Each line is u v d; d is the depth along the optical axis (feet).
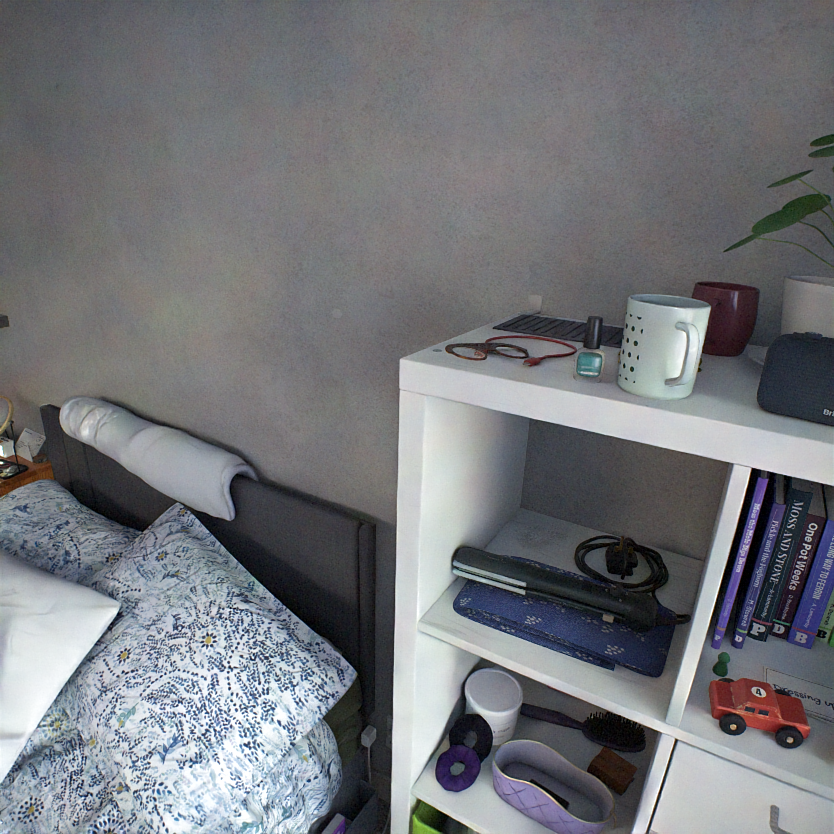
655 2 2.612
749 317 2.445
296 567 4.711
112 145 4.859
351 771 4.708
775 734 2.067
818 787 1.924
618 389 2.030
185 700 3.456
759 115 2.540
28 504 5.285
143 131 4.613
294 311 4.321
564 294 3.252
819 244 2.566
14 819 3.191
